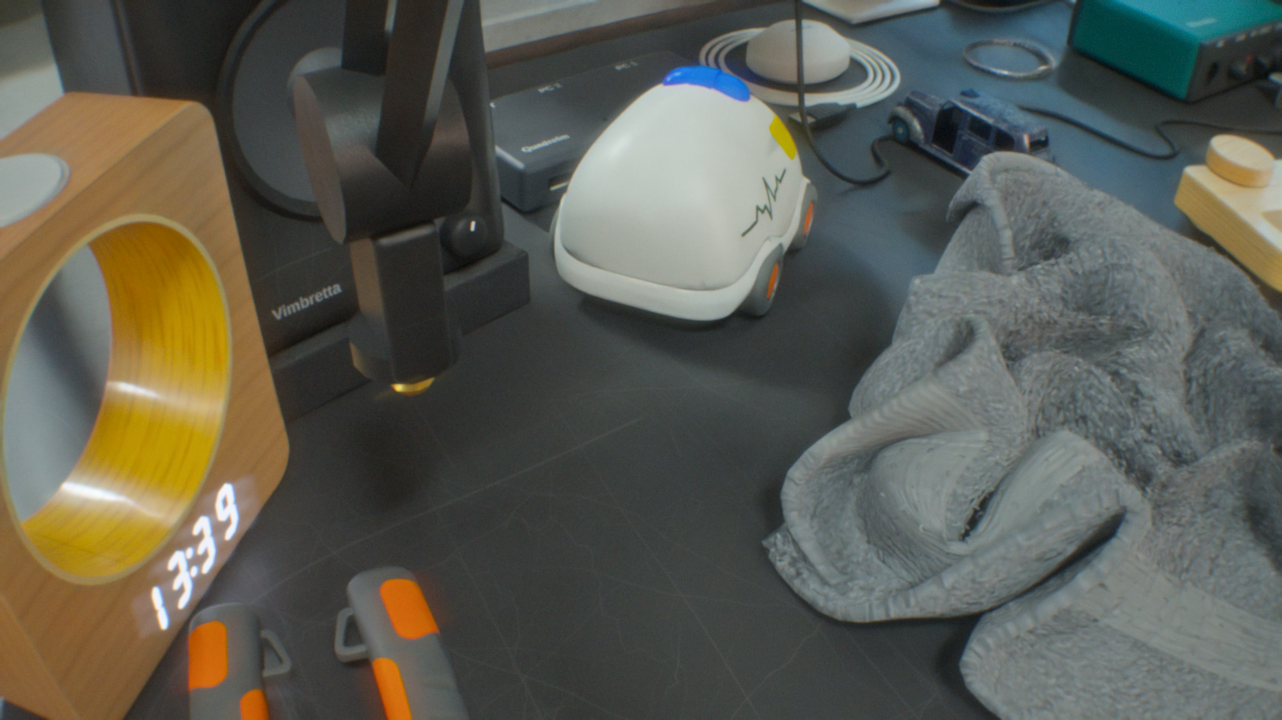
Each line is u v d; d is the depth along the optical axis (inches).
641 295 15.50
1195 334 13.98
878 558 12.12
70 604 9.20
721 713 10.85
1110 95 23.93
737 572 12.37
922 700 11.00
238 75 11.62
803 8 27.19
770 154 15.81
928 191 19.63
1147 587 11.87
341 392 14.49
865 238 18.21
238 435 11.94
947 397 11.37
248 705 9.47
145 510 11.02
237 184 12.14
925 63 24.62
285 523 12.69
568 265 15.89
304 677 10.96
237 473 12.05
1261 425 13.24
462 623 11.65
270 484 12.89
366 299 7.67
